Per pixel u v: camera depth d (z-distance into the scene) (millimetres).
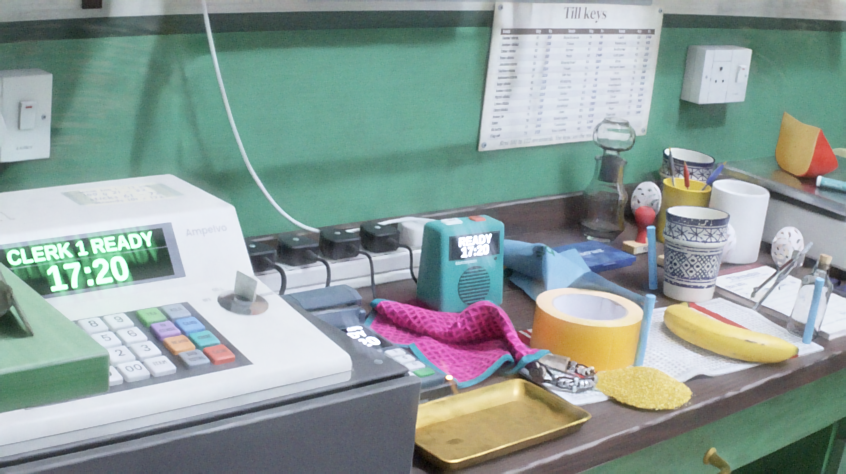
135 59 1254
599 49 1705
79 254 945
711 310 1470
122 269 964
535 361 1218
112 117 1257
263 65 1361
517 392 1178
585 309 1335
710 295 1497
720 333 1312
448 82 1548
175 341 902
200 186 1355
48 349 440
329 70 1422
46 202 1002
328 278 1344
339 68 1431
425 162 1564
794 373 1322
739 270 1609
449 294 1367
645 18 1750
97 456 794
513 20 1581
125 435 824
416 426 1094
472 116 1593
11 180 1201
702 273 1476
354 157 1486
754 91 1997
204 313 960
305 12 1375
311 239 1396
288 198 1440
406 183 1554
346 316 1210
